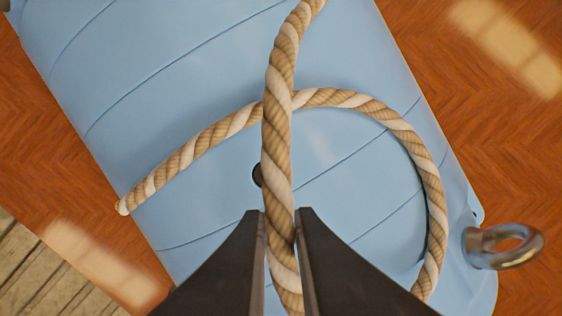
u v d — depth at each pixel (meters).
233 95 0.150
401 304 0.057
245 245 0.080
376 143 0.163
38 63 0.182
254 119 0.144
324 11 0.161
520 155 0.394
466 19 0.377
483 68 0.383
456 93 0.387
